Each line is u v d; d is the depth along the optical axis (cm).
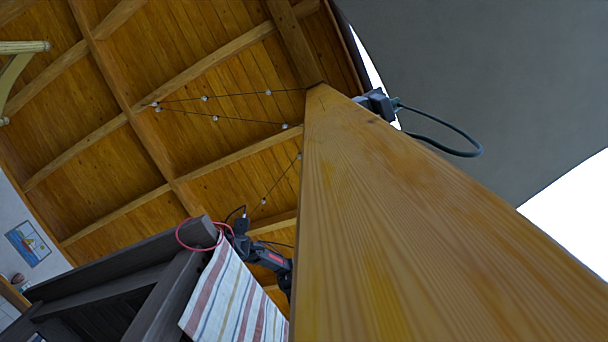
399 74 185.9
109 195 253.4
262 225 253.1
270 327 56.9
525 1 168.4
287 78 202.7
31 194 237.7
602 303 6.0
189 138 238.4
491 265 9.6
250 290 56.6
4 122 58.8
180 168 254.6
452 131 202.0
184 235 53.5
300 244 17.3
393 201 17.0
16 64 48.3
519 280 8.4
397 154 23.2
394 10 170.8
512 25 174.5
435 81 188.1
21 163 225.8
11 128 212.9
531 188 226.5
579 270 7.2
